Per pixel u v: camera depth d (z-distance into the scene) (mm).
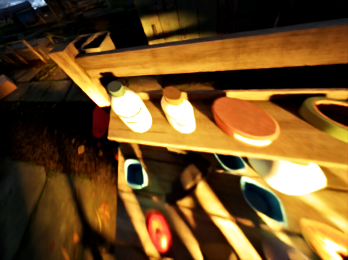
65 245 711
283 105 304
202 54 256
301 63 230
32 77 2575
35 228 797
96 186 886
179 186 365
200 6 828
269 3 811
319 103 268
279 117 287
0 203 956
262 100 326
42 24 9535
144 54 283
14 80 2690
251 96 324
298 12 751
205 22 895
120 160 503
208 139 289
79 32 4547
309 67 818
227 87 1238
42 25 9046
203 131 304
